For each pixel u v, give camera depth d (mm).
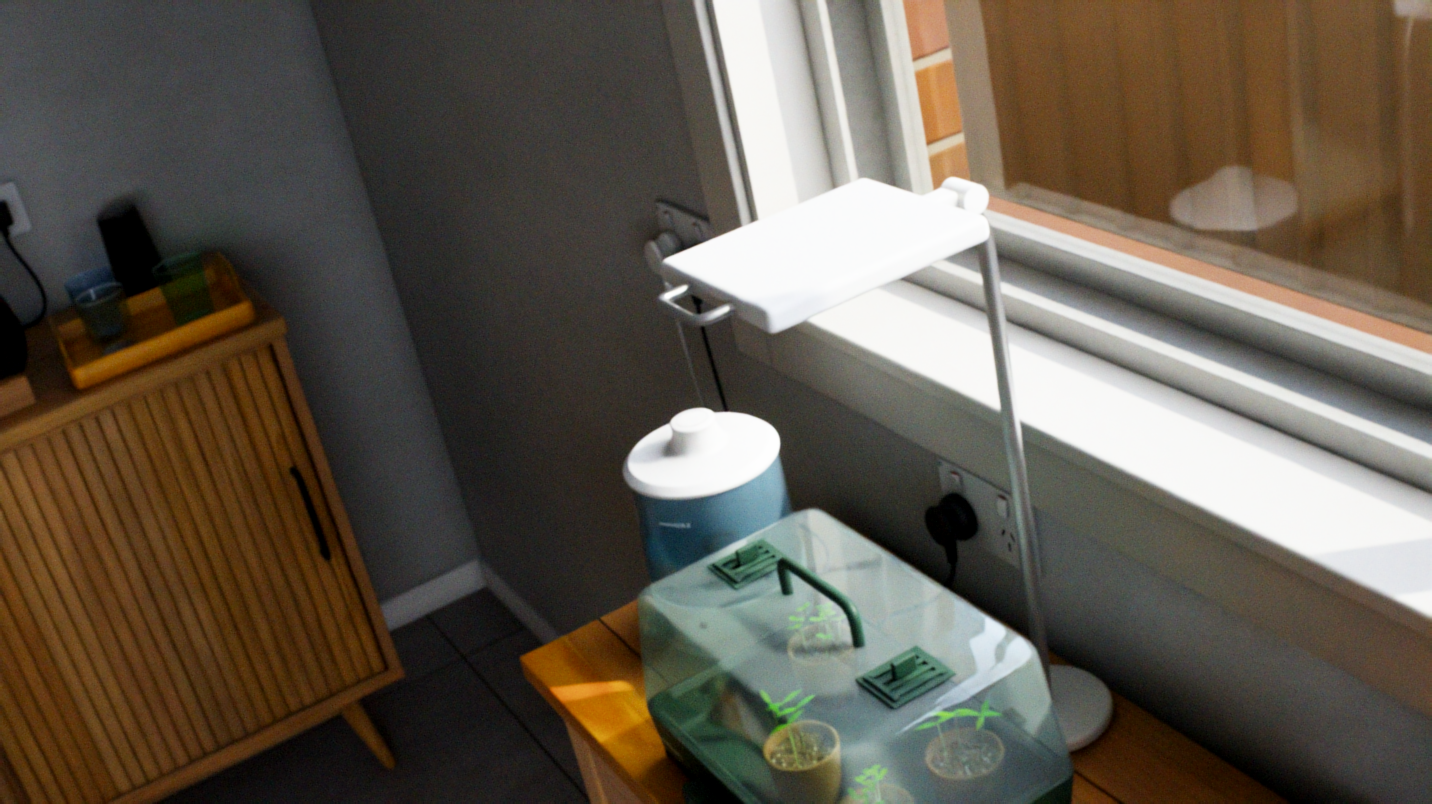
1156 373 1187
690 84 1453
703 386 1742
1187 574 1086
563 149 1825
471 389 2599
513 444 2508
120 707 2295
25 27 2343
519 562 2779
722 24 1388
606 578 2355
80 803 2308
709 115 1445
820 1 1394
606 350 1965
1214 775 1113
